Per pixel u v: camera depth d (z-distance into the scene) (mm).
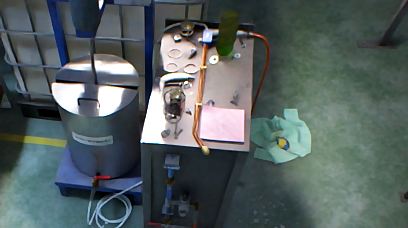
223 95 1638
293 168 2414
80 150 2069
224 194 1770
